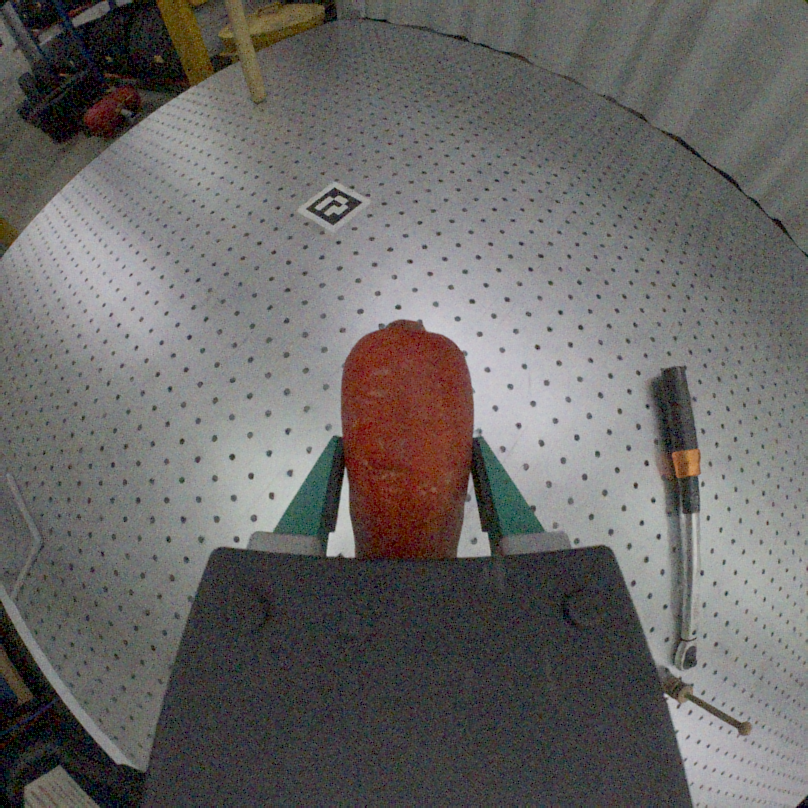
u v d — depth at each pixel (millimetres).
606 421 298
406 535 90
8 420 286
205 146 413
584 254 352
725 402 305
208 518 269
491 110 437
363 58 497
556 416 299
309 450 298
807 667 201
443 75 473
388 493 89
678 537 266
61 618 226
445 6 485
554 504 277
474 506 276
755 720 190
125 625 234
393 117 423
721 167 439
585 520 273
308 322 321
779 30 164
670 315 334
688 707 211
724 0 186
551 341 319
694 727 201
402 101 439
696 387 309
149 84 1832
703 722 202
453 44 529
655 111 439
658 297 340
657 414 300
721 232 386
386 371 85
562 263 347
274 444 288
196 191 381
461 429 91
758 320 340
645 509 274
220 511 271
